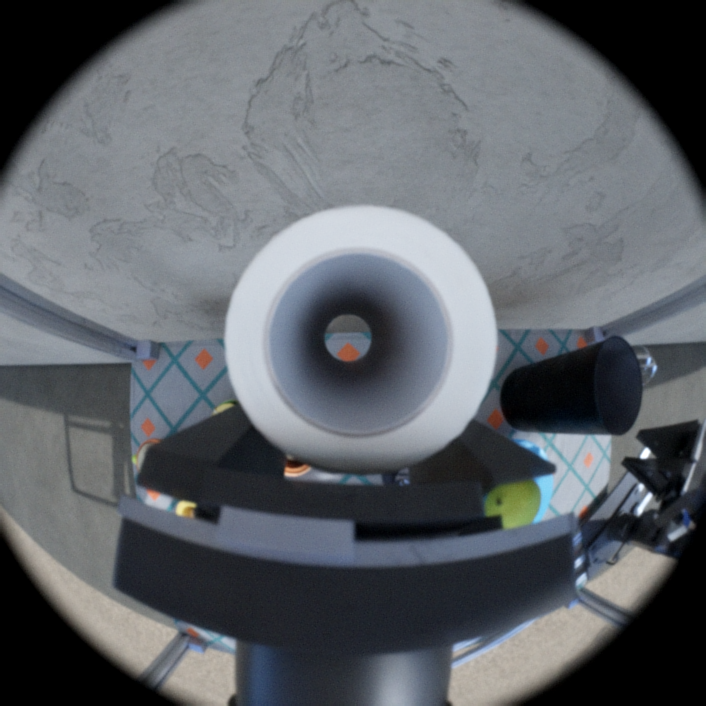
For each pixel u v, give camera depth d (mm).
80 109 78
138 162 172
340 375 162
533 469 53
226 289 475
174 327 661
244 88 132
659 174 119
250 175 227
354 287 114
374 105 160
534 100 124
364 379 145
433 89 139
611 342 224
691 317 567
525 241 336
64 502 939
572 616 843
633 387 212
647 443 186
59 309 206
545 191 231
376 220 65
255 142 188
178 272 392
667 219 179
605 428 192
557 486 365
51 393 1070
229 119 158
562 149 166
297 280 68
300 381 89
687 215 139
